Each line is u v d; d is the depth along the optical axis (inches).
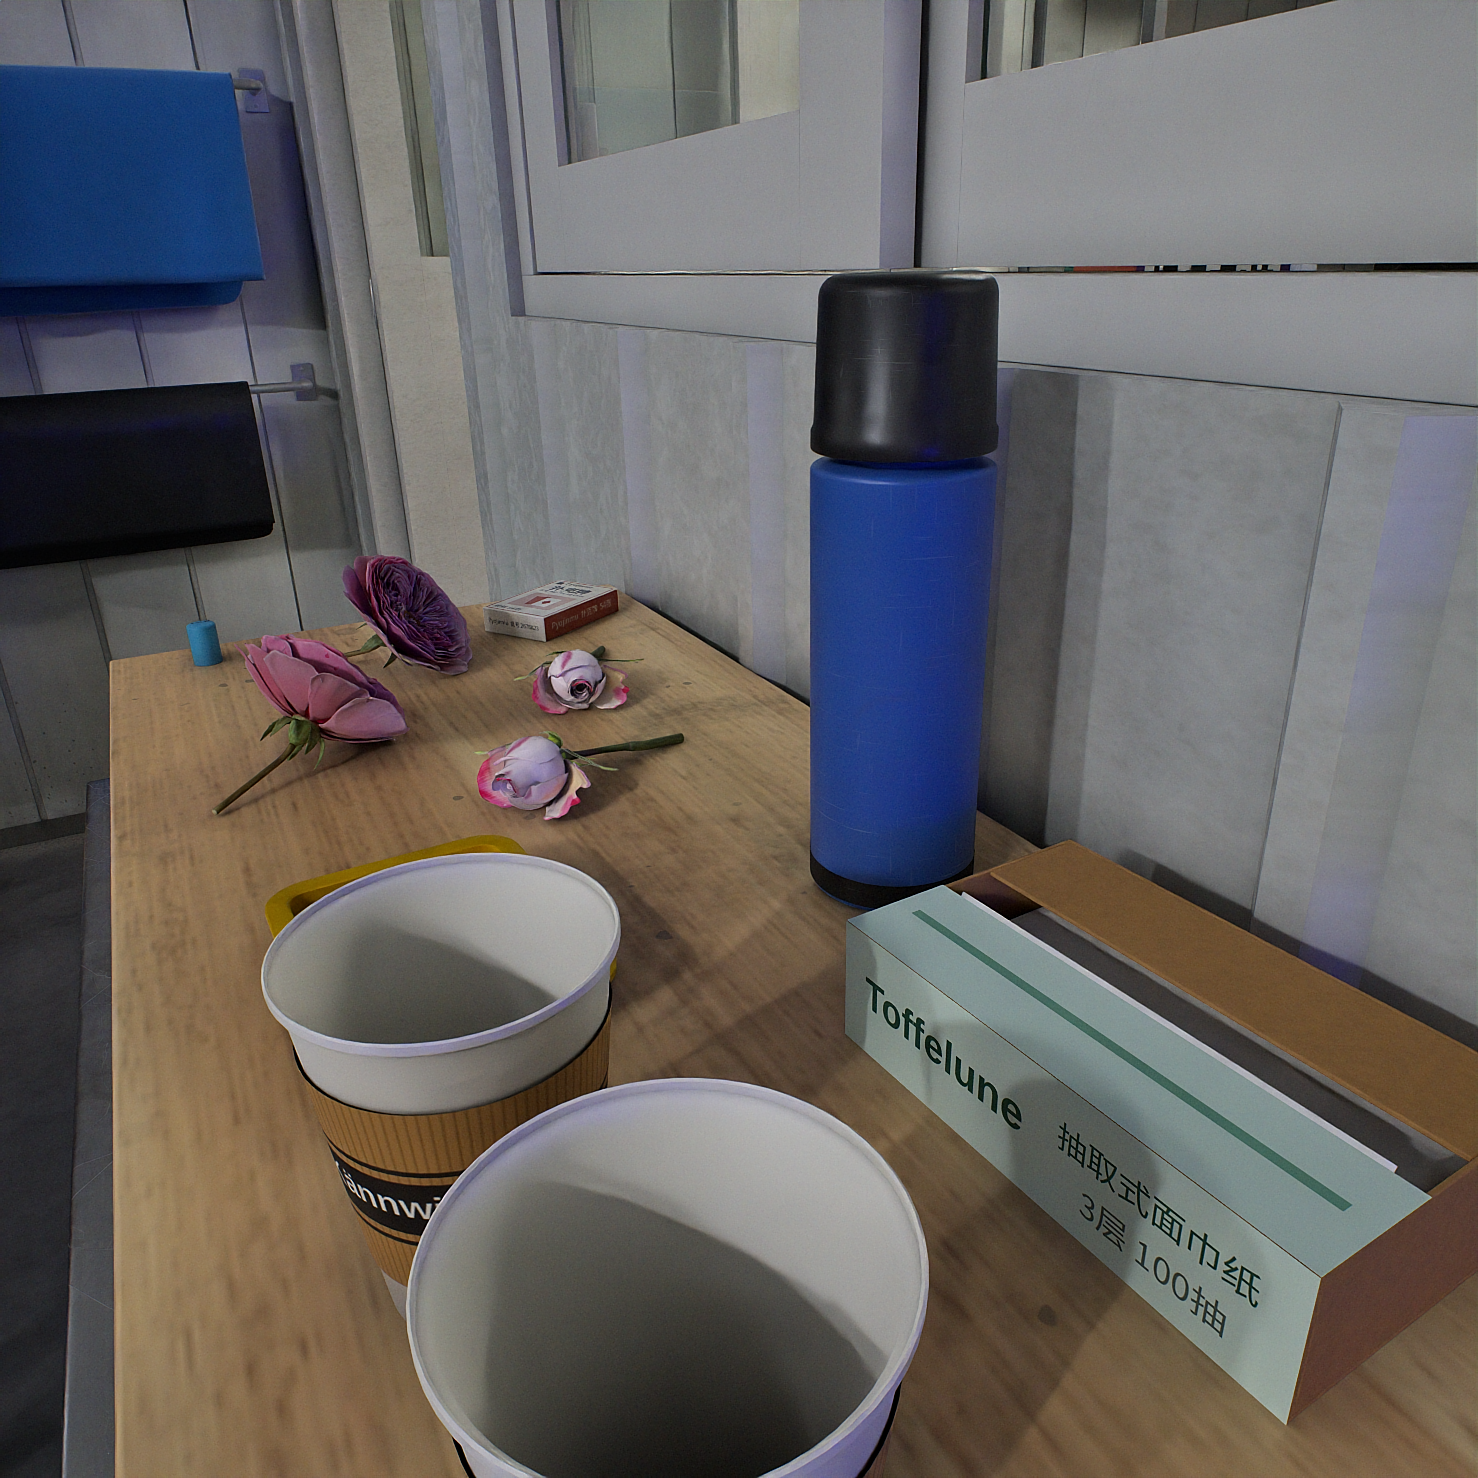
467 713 29.49
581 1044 11.21
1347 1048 13.34
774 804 24.12
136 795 25.40
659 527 37.95
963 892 16.70
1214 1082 12.85
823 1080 16.02
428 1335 7.43
